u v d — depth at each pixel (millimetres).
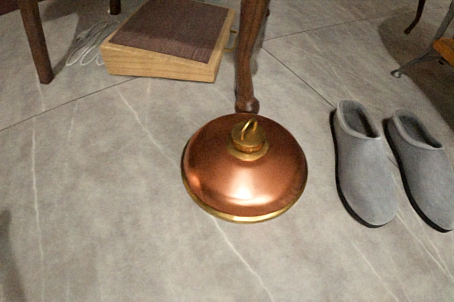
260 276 356
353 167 412
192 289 345
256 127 386
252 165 374
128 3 964
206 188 375
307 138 517
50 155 485
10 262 352
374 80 650
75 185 444
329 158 486
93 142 506
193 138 432
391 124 500
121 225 401
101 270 356
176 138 513
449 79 683
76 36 798
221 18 736
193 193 393
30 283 335
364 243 383
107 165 472
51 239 380
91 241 382
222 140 402
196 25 684
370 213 376
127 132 523
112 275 352
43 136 517
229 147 387
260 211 367
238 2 952
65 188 440
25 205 415
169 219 409
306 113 562
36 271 347
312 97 596
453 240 377
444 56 516
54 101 588
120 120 544
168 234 394
